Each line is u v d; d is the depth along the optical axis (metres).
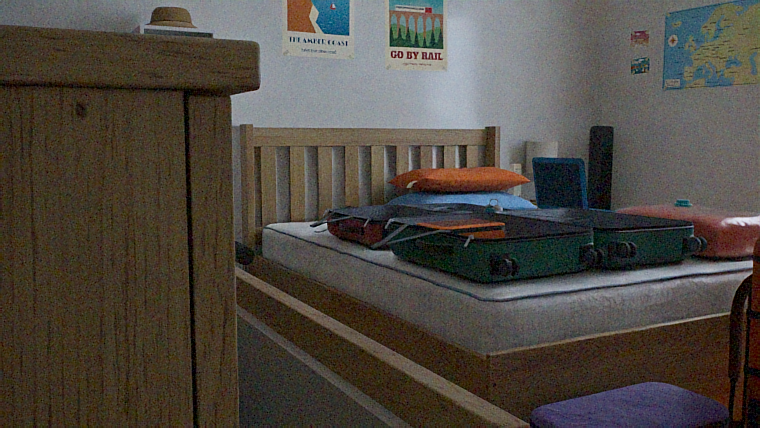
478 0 4.101
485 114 4.196
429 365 2.079
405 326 2.195
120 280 0.278
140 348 0.284
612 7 4.447
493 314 1.877
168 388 0.291
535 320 1.925
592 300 2.016
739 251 2.392
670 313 2.168
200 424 0.300
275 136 3.560
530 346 1.879
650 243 2.225
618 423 1.662
